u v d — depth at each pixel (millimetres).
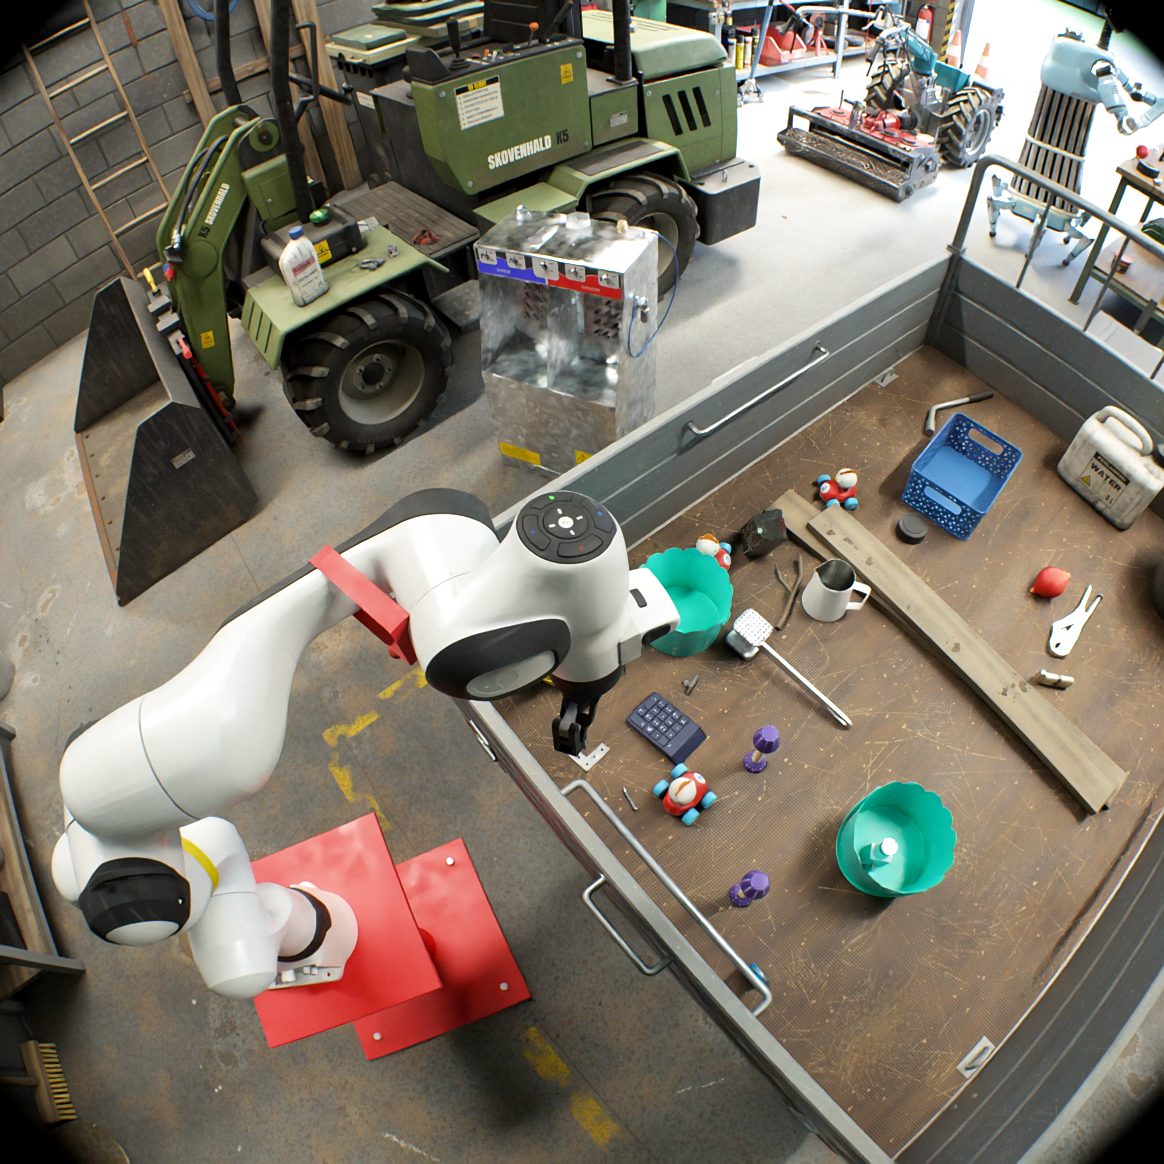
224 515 2261
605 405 1919
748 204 2728
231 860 775
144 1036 1411
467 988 1490
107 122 2454
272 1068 1385
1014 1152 592
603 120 2253
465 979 1502
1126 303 2843
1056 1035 771
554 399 1995
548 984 1499
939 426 1646
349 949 1033
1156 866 925
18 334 3023
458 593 485
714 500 1555
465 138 1991
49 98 2185
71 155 2424
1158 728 1157
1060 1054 715
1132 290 2527
